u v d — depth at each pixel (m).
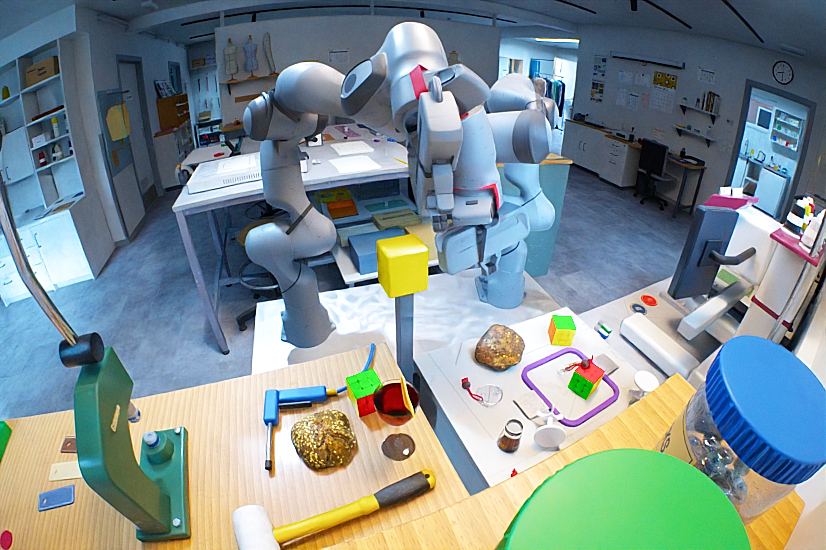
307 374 0.711
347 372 0.721
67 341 0.308
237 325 2.124
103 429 0.311
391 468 0.541
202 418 0.590
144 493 0.350
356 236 2.228
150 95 3.895
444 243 0.624
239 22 4.886
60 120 2.128
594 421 0.673
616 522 0.065
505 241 0.679
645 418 0.186
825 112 1.871
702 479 0.069
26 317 1.973
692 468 0.073
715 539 0.053
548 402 0.714
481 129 0.531
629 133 4.504
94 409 0.312
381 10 5.393
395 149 2.128
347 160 1.893
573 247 3.092
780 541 0.092
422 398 0.857
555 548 0.062
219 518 0.431
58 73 1.797
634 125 4.725
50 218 2.041
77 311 2.121
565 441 0.638
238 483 0.490
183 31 4.412
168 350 1.884
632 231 3.479
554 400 0.729
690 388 0.201
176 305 2.268
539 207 1.067
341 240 2.353
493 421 0.690
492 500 0.152
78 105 2.165
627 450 0.082
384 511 0.476
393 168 1.757
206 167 1.719
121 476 0.312
